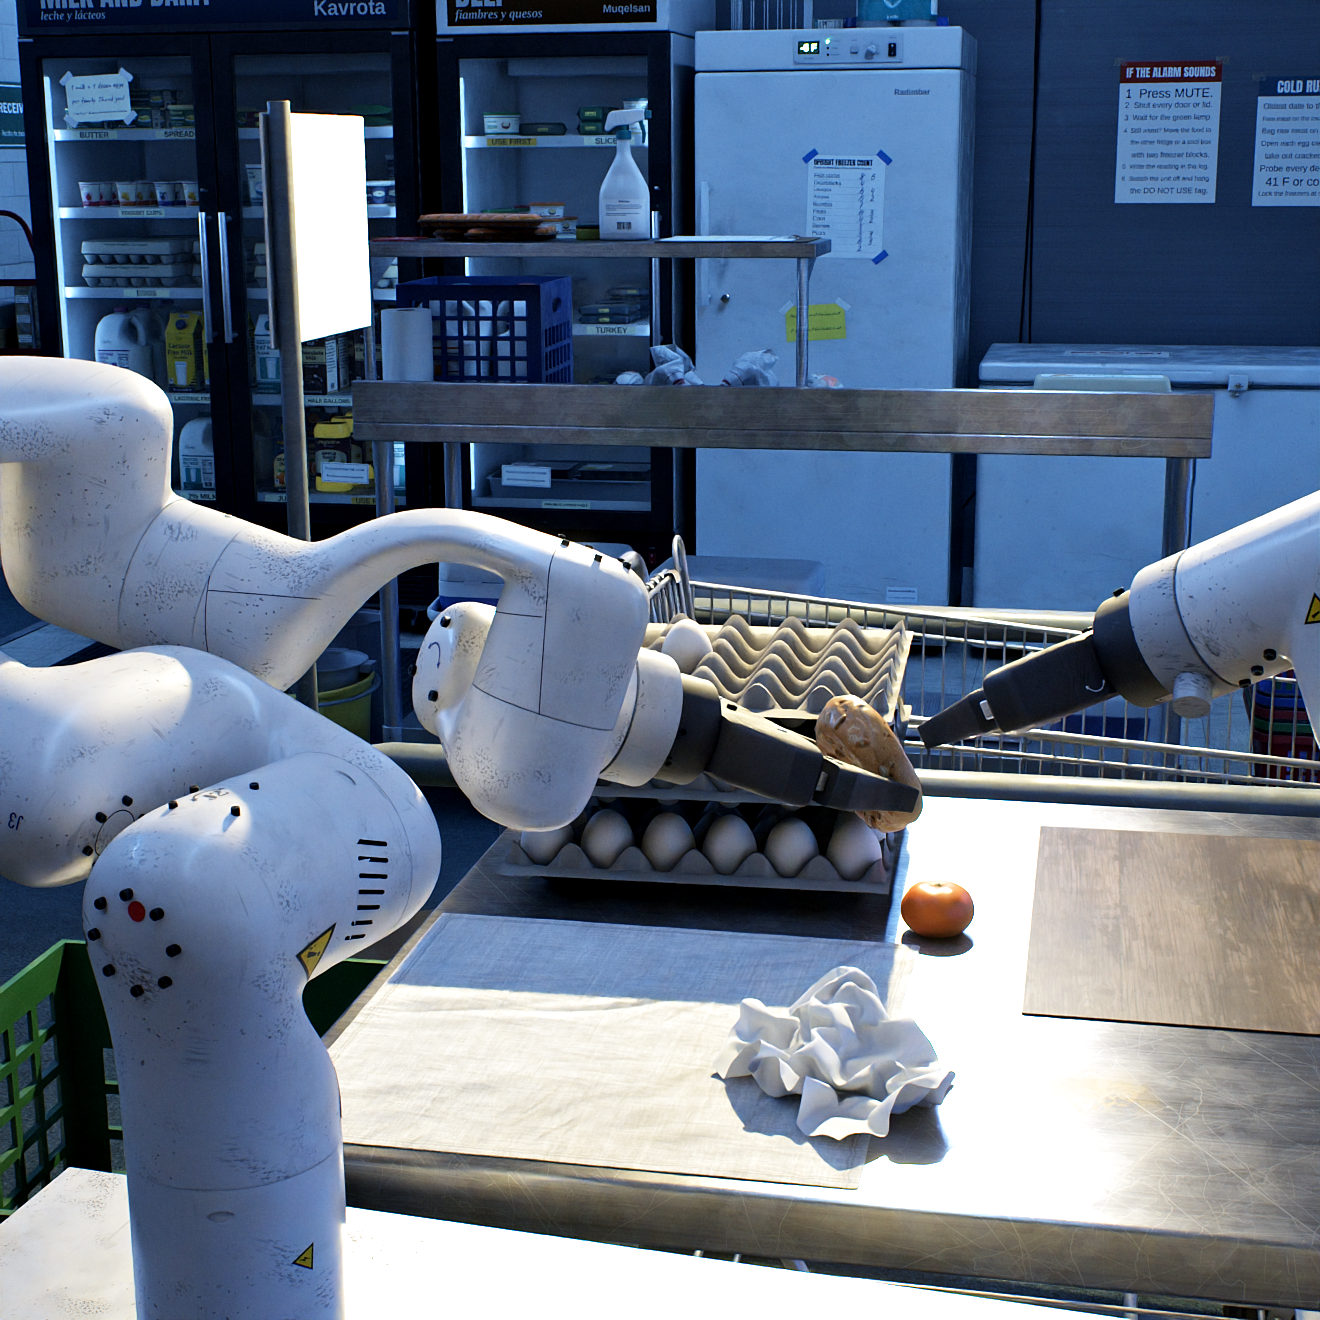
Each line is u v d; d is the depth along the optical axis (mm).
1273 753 4380
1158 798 1932
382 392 4506
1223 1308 2582
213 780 979
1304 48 6287
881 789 1164
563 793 1031
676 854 1615
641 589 1038
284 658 1054
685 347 6284
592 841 1625
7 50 12773
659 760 1137
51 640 6493
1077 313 6600
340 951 921
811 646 1791
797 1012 1352
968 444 4277
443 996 1437
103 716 932
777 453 6076
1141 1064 1324
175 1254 900
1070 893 1625
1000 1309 1082
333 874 901
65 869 919
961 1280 2777
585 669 1020
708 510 6157
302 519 2050
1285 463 5833
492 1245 1149
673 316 6101
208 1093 877
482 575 4750
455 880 4320
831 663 1645
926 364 5930
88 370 1044
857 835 1593
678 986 1451
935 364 5925
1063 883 1647
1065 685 1066
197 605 1044
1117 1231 1126
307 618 1043
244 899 858
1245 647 1017
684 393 4372
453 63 6004
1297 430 5806
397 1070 1321
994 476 6004
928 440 4292
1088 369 5876
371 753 969
